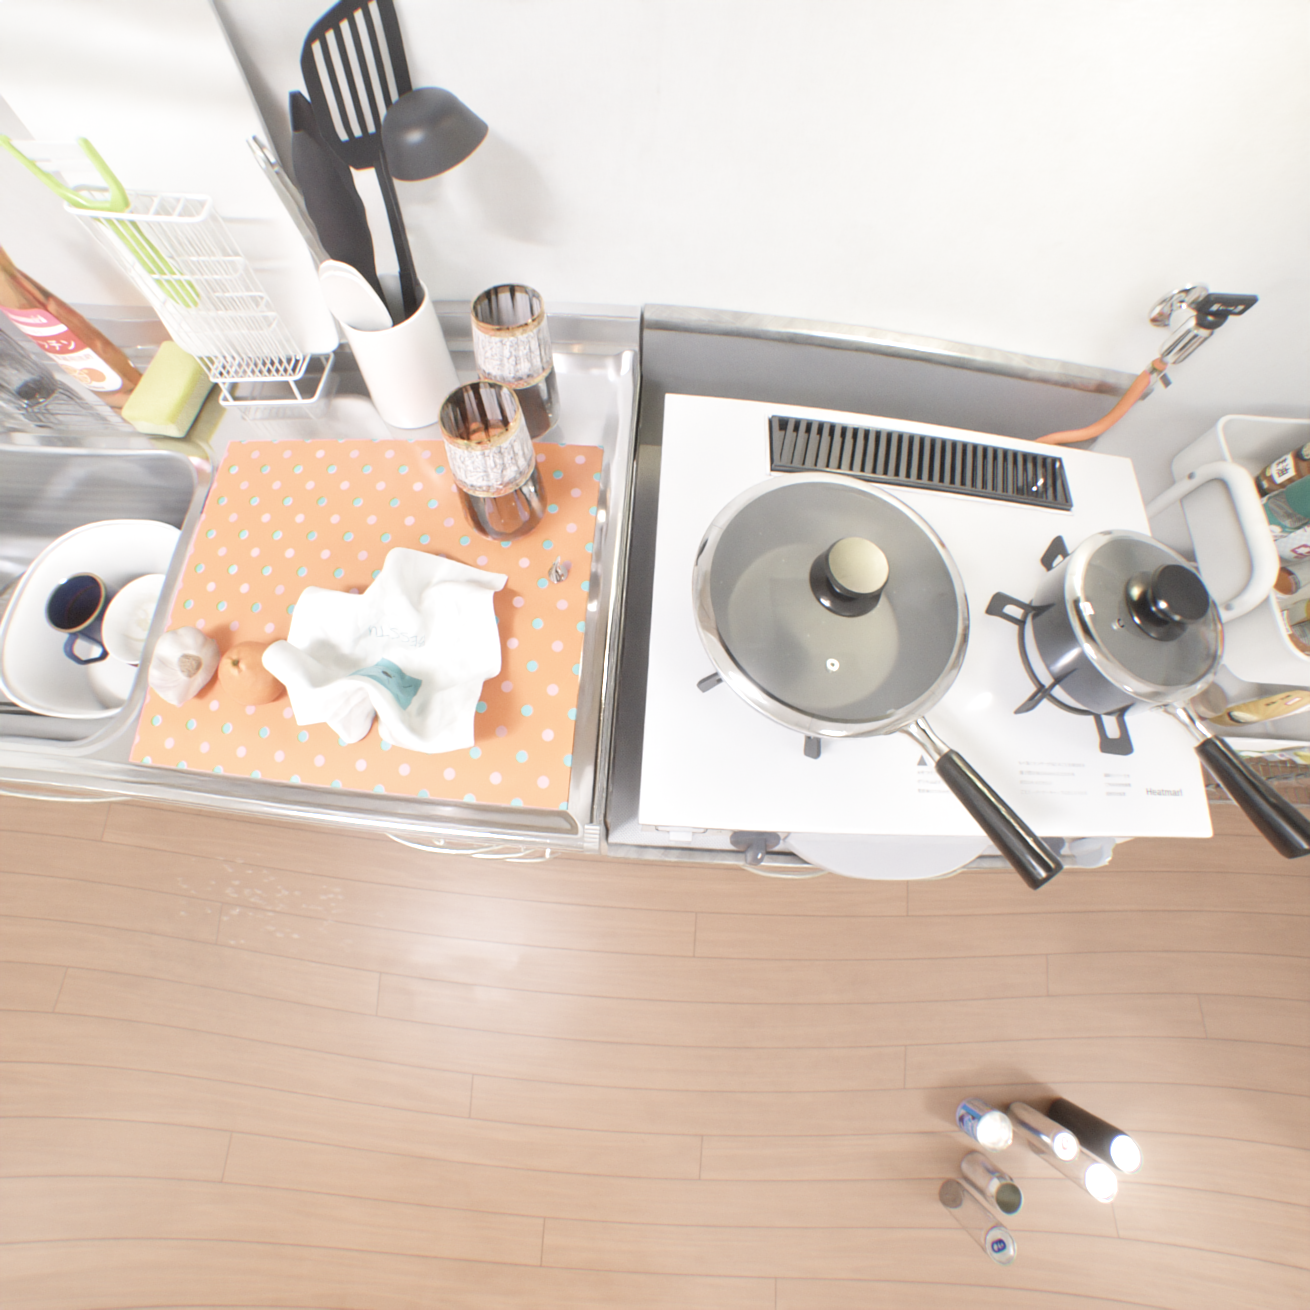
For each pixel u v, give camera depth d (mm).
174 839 1236
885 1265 1029
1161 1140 1103
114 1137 1056
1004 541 595
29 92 423
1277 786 967
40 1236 1011
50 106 428
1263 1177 1091
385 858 1248
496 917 1221
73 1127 1059
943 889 1257
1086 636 450
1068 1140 979
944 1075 1138
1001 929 1231
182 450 611
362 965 1179
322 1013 1145
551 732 524
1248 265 501
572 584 565
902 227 502
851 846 613
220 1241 1011
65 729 694
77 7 386
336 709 473
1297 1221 1074
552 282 596
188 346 550
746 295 597
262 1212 1027
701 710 533
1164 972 1203
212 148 439
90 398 629
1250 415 659
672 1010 1176
